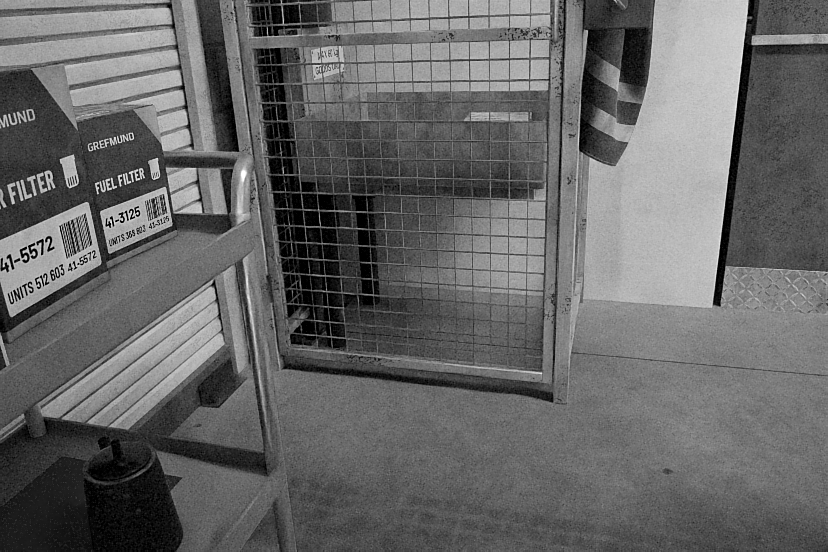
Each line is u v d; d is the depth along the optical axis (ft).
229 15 6.109
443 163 6.352
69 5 5.011
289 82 6.226
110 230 2.490
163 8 6.078
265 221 6.796
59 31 4.934
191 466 3.270
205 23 6.991
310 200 7.718
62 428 3.570
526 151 6.094
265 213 6.763
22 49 4.634
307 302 8.071
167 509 2.705
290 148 7.412
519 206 8.571
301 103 6.247
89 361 1.929
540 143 6.034
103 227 2.457
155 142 2.650
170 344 6.438
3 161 1.909
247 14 6.091
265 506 3.011
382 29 8.258
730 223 8.020
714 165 7.747
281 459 3.151
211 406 6.808
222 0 6.076
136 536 2.605
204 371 6.875
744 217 7.916
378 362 7.021
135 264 2.527
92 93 5.283
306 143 6.671
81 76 5.160
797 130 7.433
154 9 5.951
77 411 5.356
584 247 8.369
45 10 4.845
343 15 8.329
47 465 3.325
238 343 7.373
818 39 7.013
